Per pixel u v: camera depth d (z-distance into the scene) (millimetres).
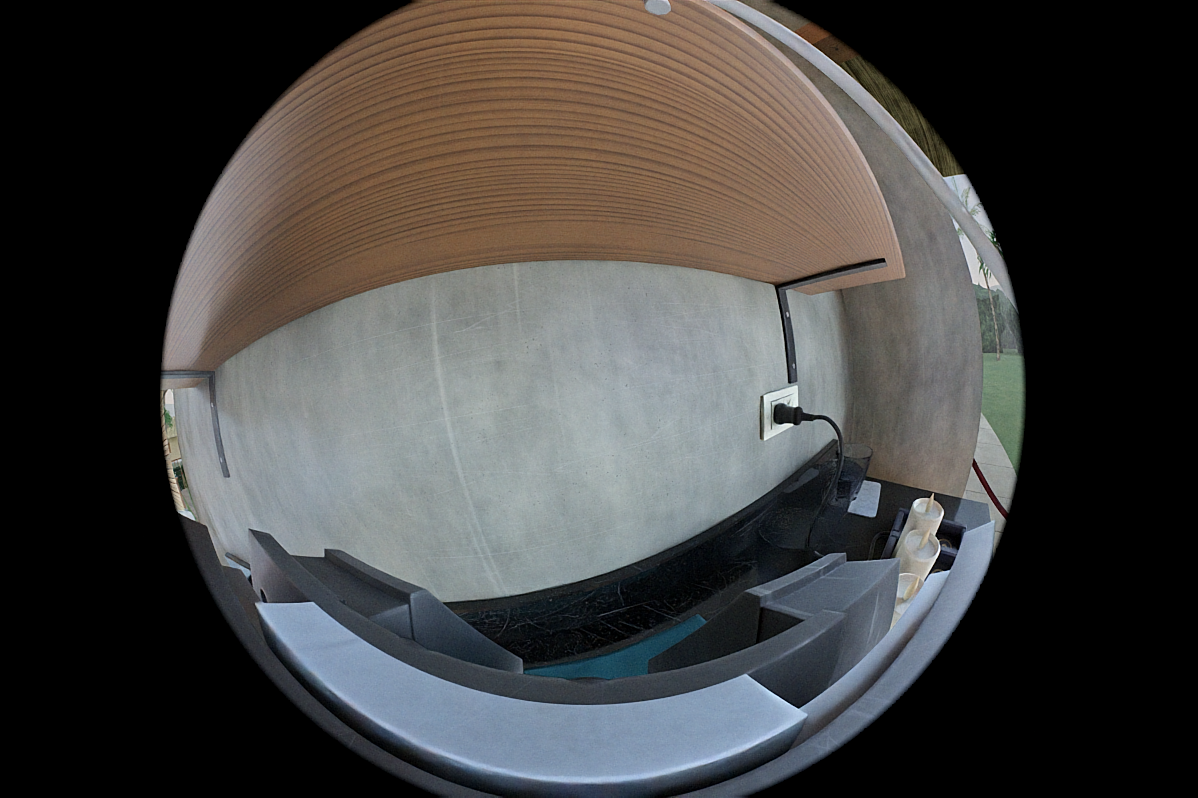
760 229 160
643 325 253
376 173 54
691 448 281
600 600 234
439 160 67
